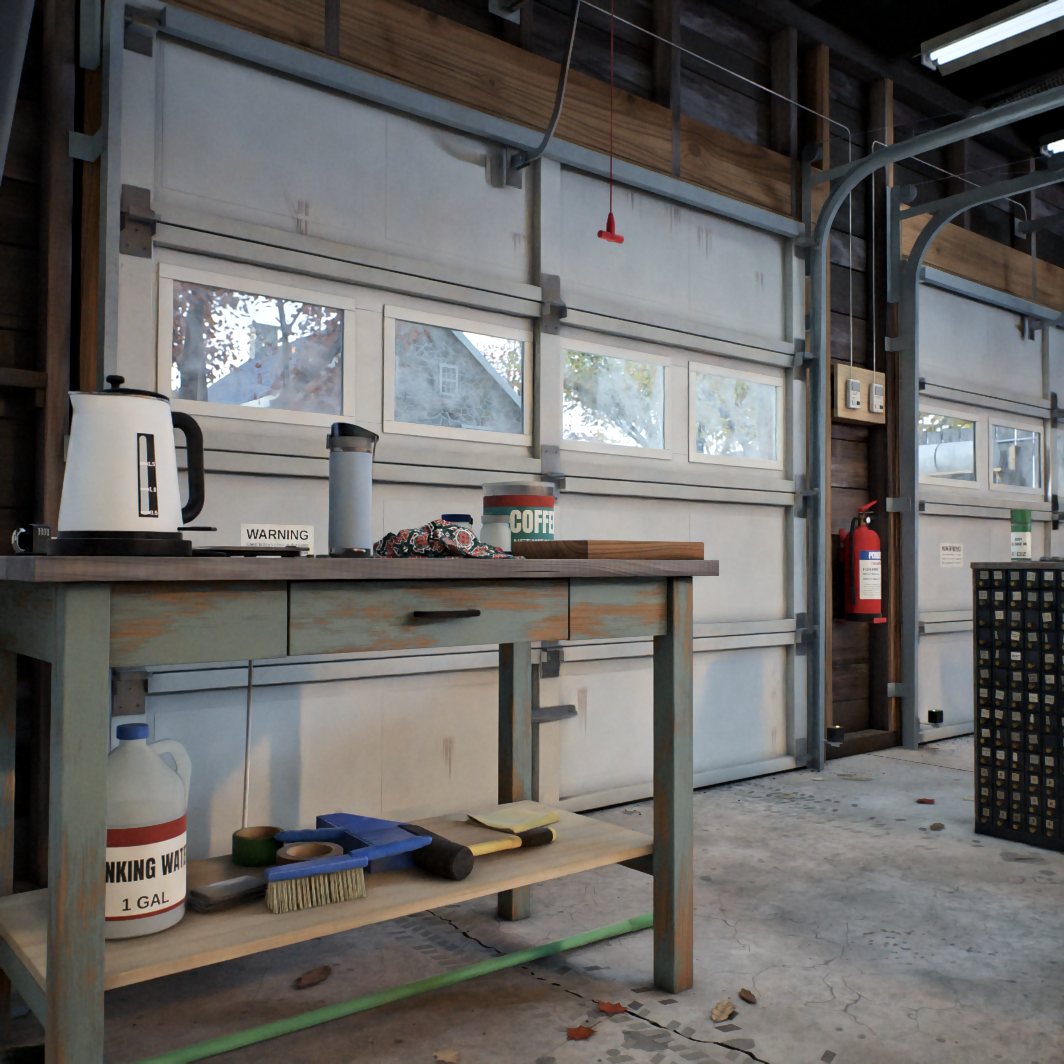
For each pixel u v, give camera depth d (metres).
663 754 1.900
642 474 3.398
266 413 2.598
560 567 1.678
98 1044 1.238
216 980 1.927
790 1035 1.710
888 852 2.796
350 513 1.894
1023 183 4.013
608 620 1.804
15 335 2.345
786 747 3.909
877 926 2.226
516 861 1.806
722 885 2.505
